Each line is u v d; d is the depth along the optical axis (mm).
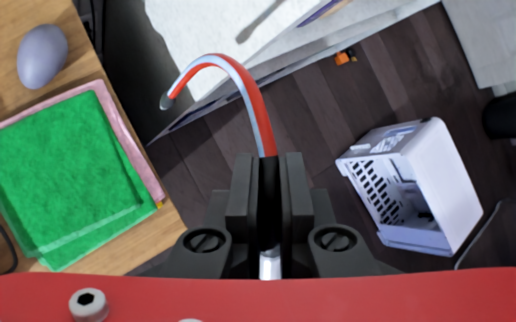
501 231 1879
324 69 1448
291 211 88
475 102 1833
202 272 70
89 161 402
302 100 1400
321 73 1441
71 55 422
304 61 1321
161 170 1183
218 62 138
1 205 363
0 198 362
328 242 79
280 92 1366
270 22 280
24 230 369
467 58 1815
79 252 403
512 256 1927
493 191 1856
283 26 269
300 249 85
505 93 1856
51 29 366
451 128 1729
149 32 549
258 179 108
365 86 1523
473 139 1801
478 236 1743
